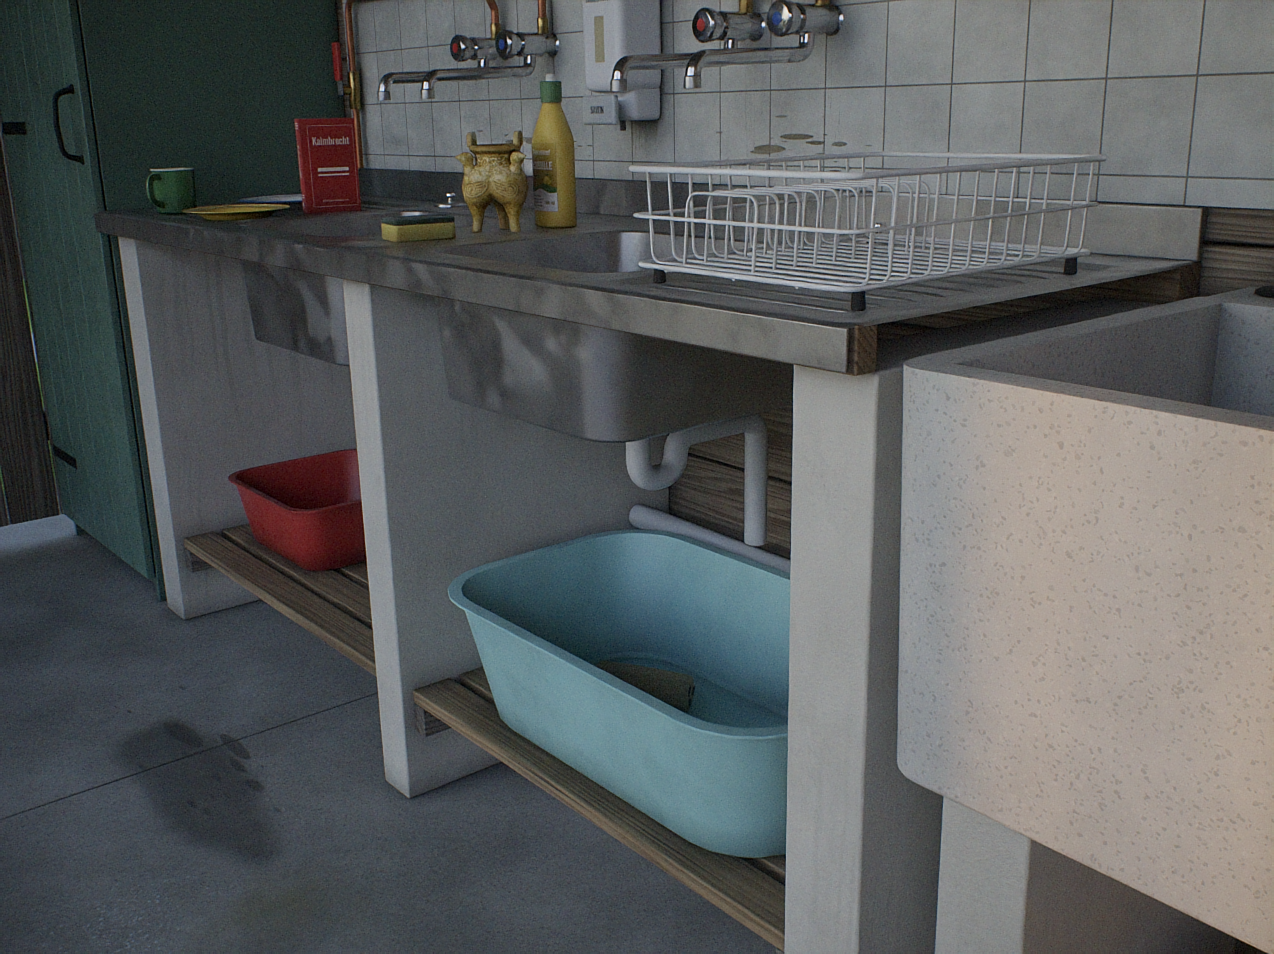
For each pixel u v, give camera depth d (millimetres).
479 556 1977
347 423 2871
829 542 1154
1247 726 813
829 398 1119
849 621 1154
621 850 1839
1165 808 873
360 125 2782
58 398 3083
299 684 2399
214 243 2057
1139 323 1150
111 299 2622
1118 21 1411
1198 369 1240
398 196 2727
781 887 1434
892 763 1207
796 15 1648
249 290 2180
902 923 1278
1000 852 1068
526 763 1718
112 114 2547
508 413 1617
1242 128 1329
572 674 1595
